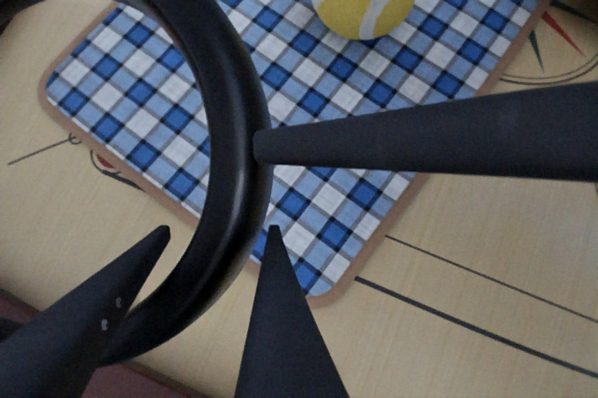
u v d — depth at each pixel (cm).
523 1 31.4
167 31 13.6
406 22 30.8
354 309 25.9
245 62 13.6
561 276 26.4
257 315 10.2
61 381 8.5
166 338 13.7
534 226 27.3
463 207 27.6
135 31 30.7
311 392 7.8
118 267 12.5
